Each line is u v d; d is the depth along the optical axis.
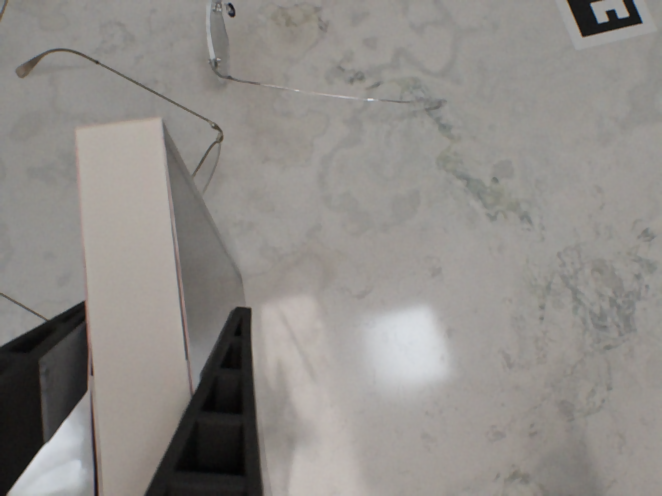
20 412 0.102
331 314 0.337
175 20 0.373
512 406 0.332
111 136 0.133
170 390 0.121
